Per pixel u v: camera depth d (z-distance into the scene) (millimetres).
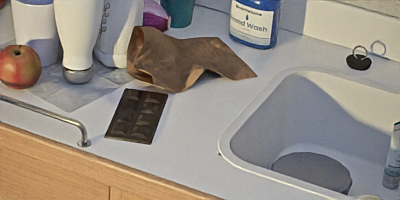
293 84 1590
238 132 1436
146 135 1400
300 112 1613
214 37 1648
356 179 1565
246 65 1585
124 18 1504
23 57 1451
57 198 1449
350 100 1585
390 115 1566
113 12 1499
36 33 1502
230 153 1382
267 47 1638
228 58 1600
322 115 1613
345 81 1579
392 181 1542
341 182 1506
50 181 1440
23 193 1474
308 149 1625
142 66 1525
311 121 1620
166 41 1563
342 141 1612
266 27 1618
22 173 1458
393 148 1513
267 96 1517
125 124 1414
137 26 1513
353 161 1606
